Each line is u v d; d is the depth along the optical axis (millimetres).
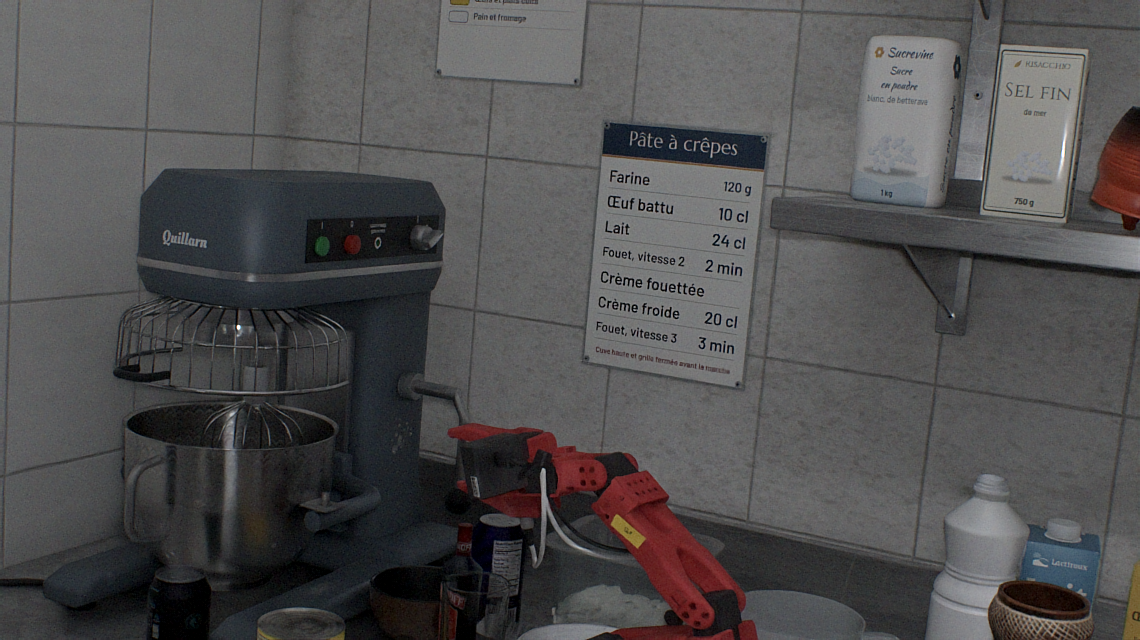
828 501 1584
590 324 1707
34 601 1447
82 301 1620
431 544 1579
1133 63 1392
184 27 1704
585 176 1695
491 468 1039
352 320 1551
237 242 1324
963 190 1466
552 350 1737
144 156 1676
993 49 1444
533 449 1112
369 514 1571
